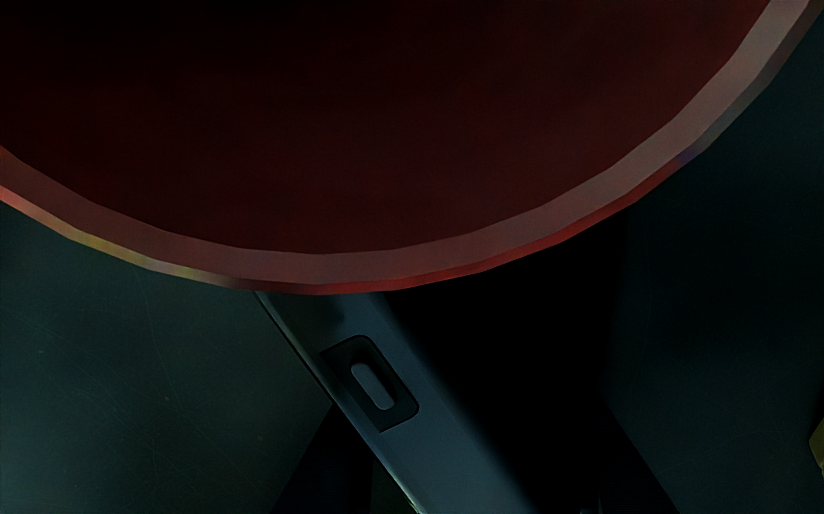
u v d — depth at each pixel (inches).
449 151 5.40
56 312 9.56
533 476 7.68
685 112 4.75
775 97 8.94
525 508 7.58
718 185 9.27
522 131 5.31
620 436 7.96
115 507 10.50
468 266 5.00
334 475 7.58
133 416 10.06
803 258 9.60
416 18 6.28
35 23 5.37
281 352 9.82
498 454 7.39
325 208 5.22
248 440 10.22
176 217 5.00
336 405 7.19
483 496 7.51
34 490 10.38
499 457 7.40
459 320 7.78
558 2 5.80
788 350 10.01
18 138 4.81
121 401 9.98
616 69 5.20
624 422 10.29
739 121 9.02
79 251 9.31
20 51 5.16
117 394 9.95
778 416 10.33
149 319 9.62
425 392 7.13
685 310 9.79
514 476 7.48
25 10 5.37
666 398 10.19
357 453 7.90
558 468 8.32
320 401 10.06
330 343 6.94
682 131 4.77
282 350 9.81
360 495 7.56
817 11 4.57
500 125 5.40
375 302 6.82
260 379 9.94
